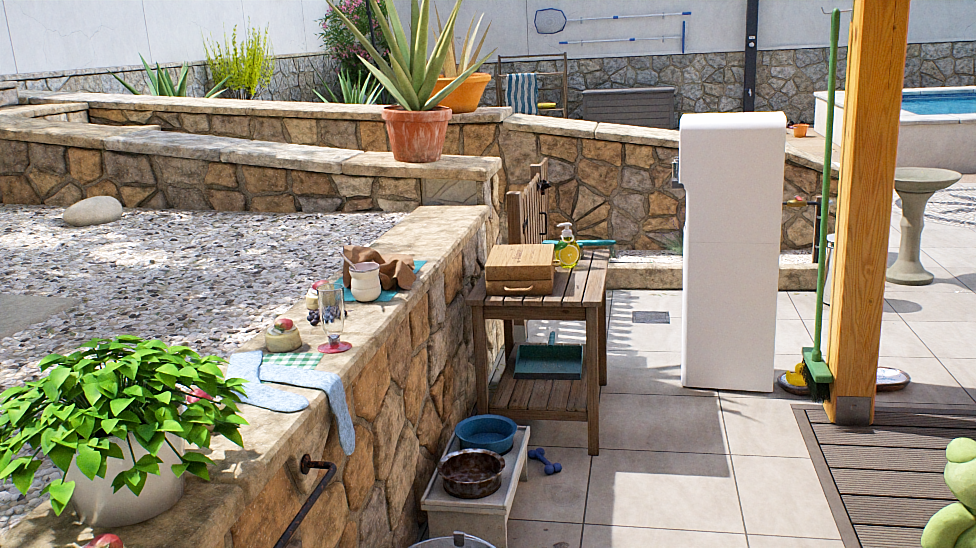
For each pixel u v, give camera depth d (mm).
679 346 3638
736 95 11129
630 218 4829
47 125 3729
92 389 1096
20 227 3246
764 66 10966
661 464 2665
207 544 1162
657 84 11286
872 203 2637
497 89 11252
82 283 2520
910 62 10618
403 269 2208
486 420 2567
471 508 2178
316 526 1616
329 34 13554
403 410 2222
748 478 2556
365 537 1904
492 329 3498
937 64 10567
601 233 4873
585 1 11177
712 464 2649
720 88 11138
